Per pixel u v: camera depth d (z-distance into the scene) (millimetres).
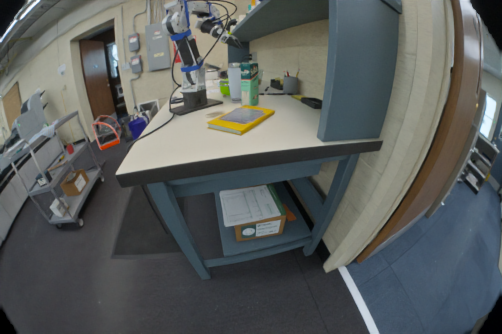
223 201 825
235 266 911
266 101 729
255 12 519
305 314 655
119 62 1949
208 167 354
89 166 1806
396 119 371
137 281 767
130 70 2115
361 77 313
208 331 593
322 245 889
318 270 858
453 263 552
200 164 345
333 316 617
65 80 1642
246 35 1138
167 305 683
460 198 1084
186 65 574
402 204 548
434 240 805
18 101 1075
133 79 2226
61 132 2147
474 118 410
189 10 396
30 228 788
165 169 332
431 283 543
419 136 326
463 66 141
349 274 803
